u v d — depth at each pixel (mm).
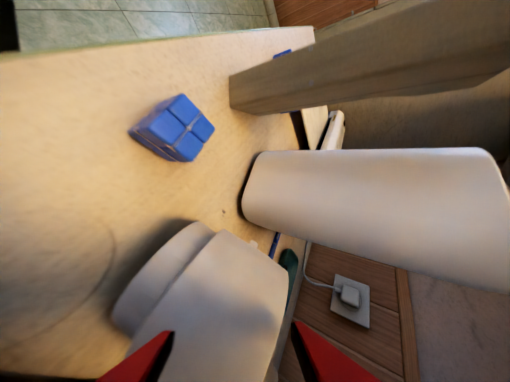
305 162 196
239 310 84
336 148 461
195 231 118
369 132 682
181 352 72
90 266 103
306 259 478
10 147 79
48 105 89
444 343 295
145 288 87
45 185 88
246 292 91
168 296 82
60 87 93
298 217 168
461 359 274
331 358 56
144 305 84
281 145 338
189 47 163
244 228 236
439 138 580
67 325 93
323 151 200
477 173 117
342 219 145
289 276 361
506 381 241
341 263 456
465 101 491
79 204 99
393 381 276
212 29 1076
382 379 281
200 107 174
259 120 269
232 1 1235
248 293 91
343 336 341
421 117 568
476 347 278
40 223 86
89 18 589
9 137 78
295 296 405
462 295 336
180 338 74
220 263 99
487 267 97
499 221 100
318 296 412
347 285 402
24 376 78
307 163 194
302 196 174
